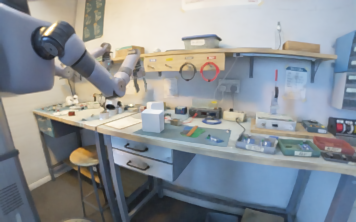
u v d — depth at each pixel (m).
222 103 1.169
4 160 0.394
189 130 0.781
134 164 0.832
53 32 0.382
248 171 1.184
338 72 0.787
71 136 1.893
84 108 1.373
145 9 1.262
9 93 0.411
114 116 1.087
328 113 0.871
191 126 0.867
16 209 0.426
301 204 1.000
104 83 0.614
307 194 0.938
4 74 0.382
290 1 0.826
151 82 1.377
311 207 0.827
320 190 0.764
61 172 1.730
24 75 0.397
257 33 0.972
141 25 1.309
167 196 1.548
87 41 1.632
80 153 1.070
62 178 1.653
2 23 0.345
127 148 0.773
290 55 0.784
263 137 0.645
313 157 0.487
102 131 0.840
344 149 0.479
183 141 0.673
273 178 1.111
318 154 0.478
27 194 0.456
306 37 0.841
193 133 0.756
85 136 1.964
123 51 1.218
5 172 0.397
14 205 0.421
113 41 1.468
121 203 0.977
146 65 1.116
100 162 0.961
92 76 0.564
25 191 0.448
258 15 0.939
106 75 0.613
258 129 0.759
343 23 0.734
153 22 1.258
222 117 1.065
